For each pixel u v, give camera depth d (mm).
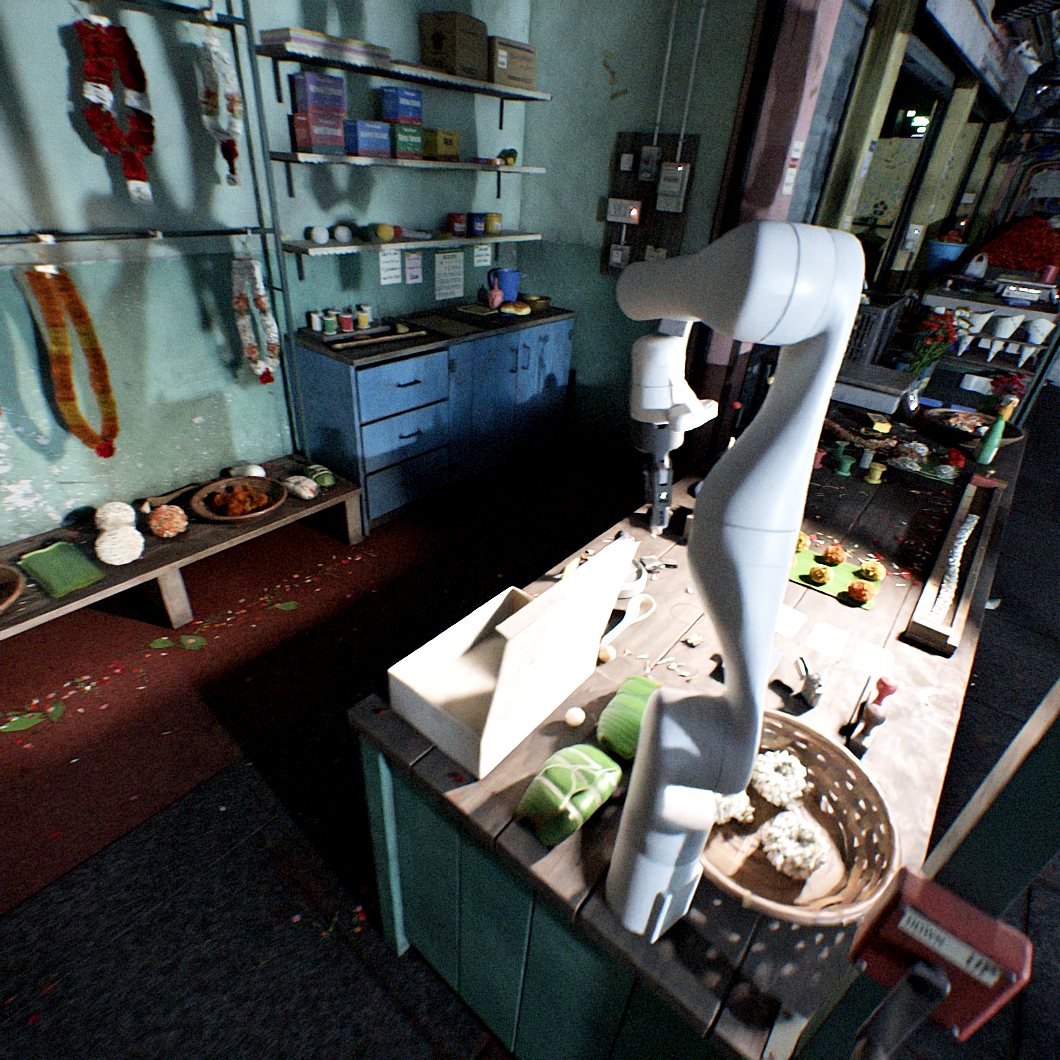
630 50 2674
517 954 941
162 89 1917
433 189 2849
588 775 825
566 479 3339
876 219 7824
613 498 3182
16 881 1393
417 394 2614
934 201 5250
